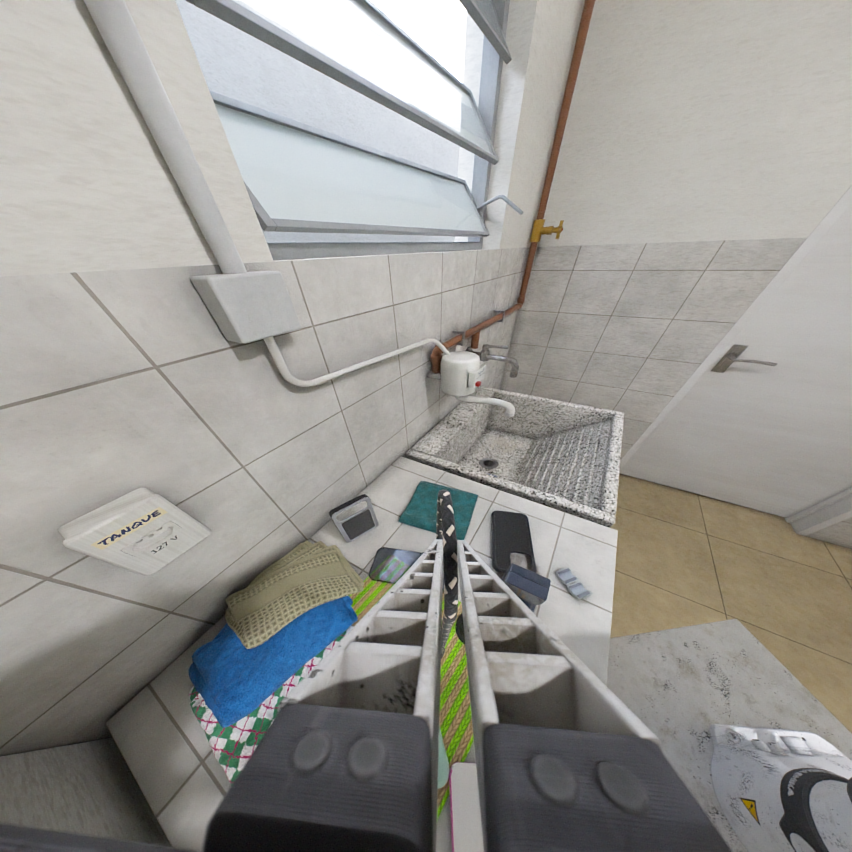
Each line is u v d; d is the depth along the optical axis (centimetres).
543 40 60.9
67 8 16.9
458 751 33.5
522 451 118.0
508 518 61.1
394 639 6.2
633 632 104.3
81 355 22.7
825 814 29.2
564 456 97.1
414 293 57.4
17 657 26.8
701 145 76.9
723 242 86.5
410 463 79.5
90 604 30.2
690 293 97.7
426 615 6.4
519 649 5.9
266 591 45.4
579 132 85.7
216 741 33.0
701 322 101.5
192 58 21.6
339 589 45.6
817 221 76.1
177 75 21.3
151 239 23.5
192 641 44.1
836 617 106.3
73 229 20.1
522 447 120.3
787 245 81.1
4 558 23.5
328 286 39.7
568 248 105.6
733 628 54.4
